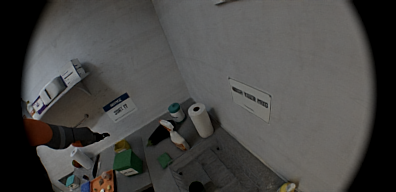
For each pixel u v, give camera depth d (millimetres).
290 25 176
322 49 141
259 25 241
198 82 839
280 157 404
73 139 418
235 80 449
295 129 284
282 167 415
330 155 180
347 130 128
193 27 504
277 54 242
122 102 960
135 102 1025
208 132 795
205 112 730
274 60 258
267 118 384
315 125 214
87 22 592
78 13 518
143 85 1013
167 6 602
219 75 540
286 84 258
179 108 974
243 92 442
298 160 308
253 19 245
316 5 109
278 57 243
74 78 561
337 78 132
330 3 85
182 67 992
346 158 129
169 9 603
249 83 389
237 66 399
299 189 338
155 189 577
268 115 372
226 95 580
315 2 107
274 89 303
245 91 427
